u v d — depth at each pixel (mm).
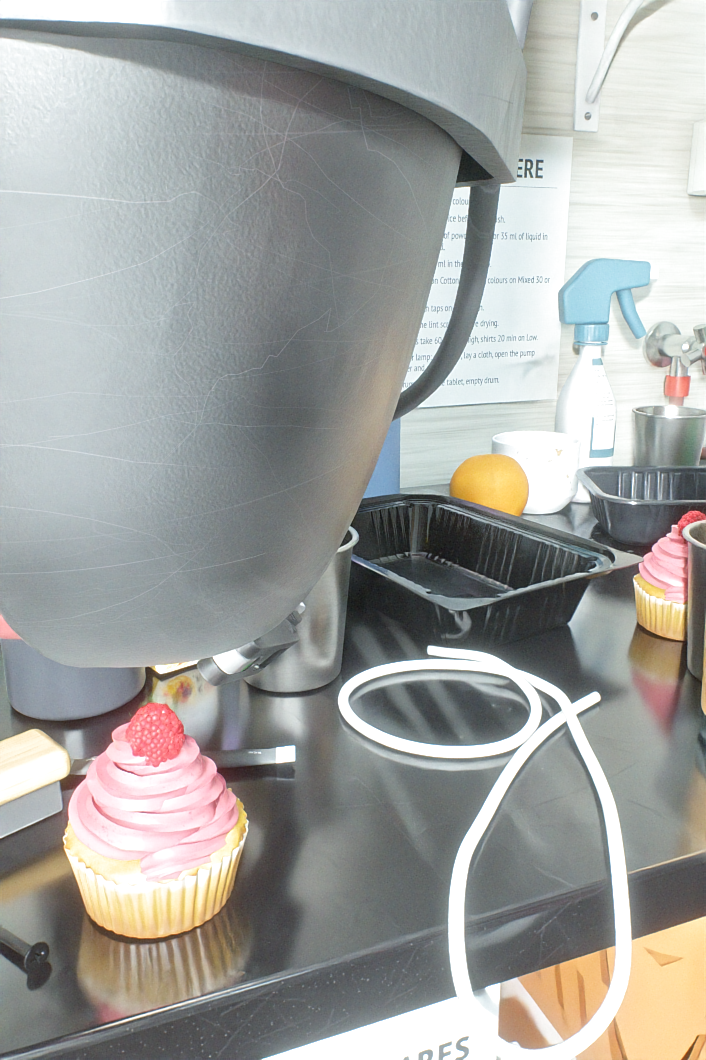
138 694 479
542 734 427
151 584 97
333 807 378
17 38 65
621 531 728
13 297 75
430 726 445
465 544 667
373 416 107
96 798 306
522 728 442
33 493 86
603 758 415
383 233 89
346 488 110
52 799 370
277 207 78
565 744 427
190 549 95
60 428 82
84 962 294
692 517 538
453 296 897
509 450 810
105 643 105
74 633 102
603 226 940
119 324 77
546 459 799
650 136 931
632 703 468
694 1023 553
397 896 324
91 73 67
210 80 69
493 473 752
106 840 292
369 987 300
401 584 508
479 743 429
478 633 516
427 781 397
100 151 69
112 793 298
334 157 79
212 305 79
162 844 295
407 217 92
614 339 984
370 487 766
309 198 79
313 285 85
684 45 916
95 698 449
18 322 76
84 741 431
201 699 473
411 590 500
